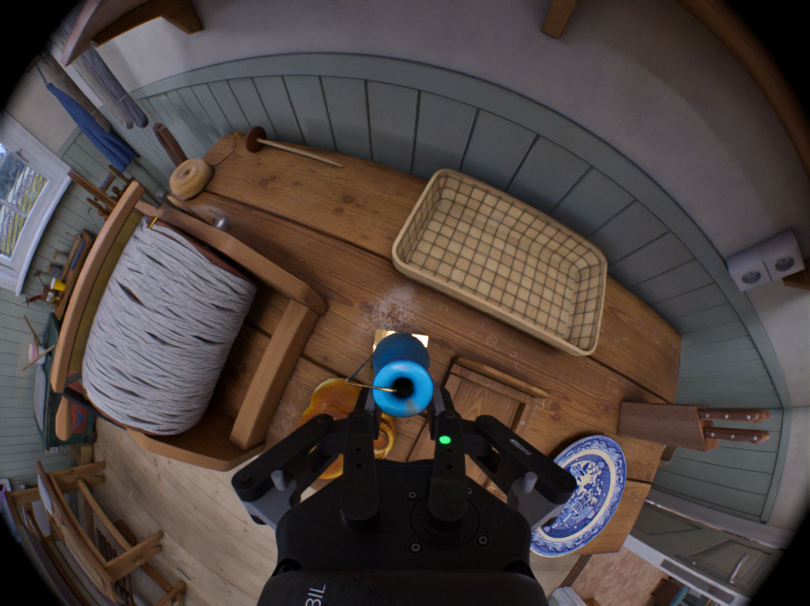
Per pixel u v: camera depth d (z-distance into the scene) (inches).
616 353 14.54
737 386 13.44
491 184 15.34
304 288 10.60
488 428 4.01
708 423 6.46
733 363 12.01
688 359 17.91
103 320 4.87
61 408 3.74
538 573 31.83
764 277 4.40
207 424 10.07
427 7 5.58
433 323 14.53
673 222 8.59
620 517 11.17
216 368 9.33
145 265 5.66
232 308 8.99
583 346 12.35
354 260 15.27
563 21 3.59
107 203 16.00
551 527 11.17
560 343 11.60
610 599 25.70
